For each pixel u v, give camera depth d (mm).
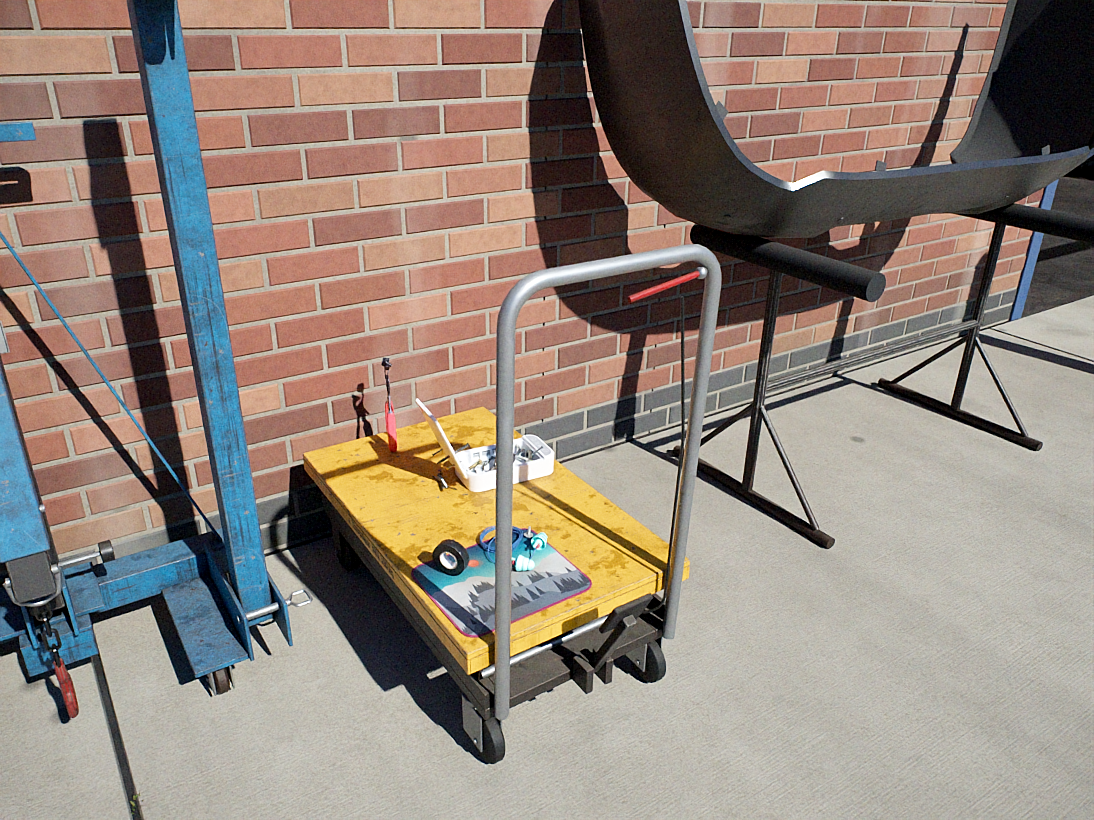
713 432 2459
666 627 1639
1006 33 2791
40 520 1315
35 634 1554
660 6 1720
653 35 1764
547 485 1878
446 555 1631
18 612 1633
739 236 2185
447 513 1769
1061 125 2670
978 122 2853
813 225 2080
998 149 2793
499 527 1277
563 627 1499
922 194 2140
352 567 2040
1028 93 2762
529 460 1908
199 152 1314
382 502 1804
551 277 1135
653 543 1682
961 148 2839
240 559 1618
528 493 1846
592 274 1171
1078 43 2639
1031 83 2755
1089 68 2615
